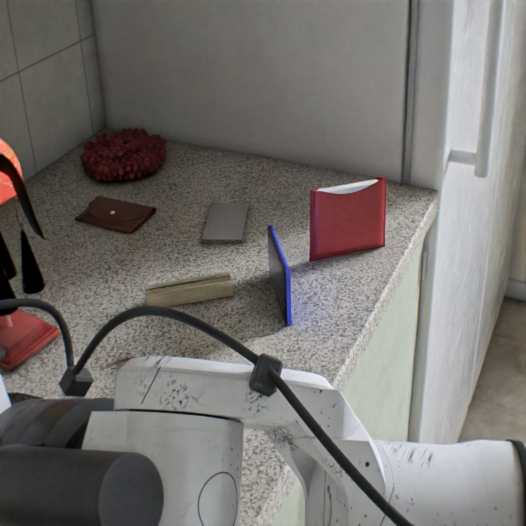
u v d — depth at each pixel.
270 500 0.616
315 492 0.379
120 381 0.338
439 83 0.990
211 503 0.319
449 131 1.042
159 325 0.818
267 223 0.994
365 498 0.336
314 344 0.780
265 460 0.650
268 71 1.103
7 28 1.037
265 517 0.609
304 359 0.761
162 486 0.298
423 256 1.104
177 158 1.175
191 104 1.194
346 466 0.290
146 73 1.208
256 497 0.616
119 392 0.337
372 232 0.912
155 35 1.167
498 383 2.101
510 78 1.589
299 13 1.039
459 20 0.982
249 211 1.023
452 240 1.224
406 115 1.052
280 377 0.326
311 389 0.340
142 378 0.328
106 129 1.288
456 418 1.738
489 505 0.352
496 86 0.995
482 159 1.044
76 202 1.067
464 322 1.552
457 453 0.371
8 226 1.017
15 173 0.666
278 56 1.084
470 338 1.704
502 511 0.351
